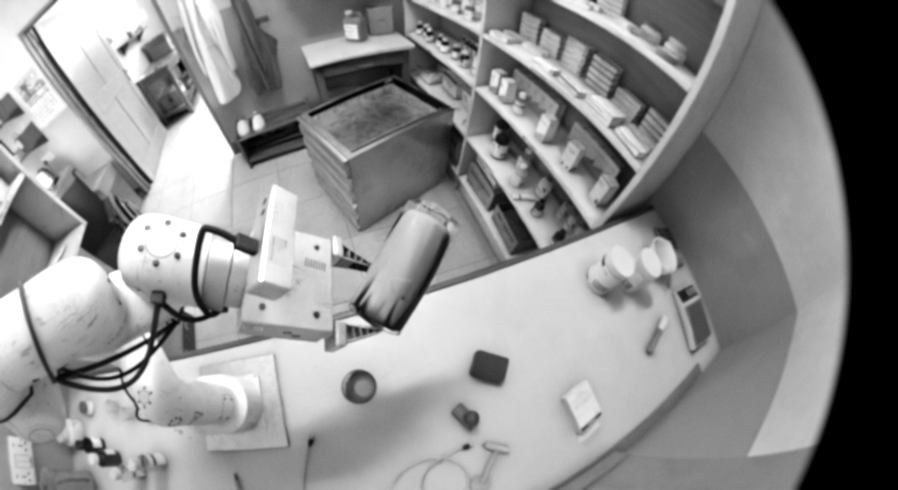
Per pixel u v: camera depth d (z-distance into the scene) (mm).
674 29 230
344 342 266
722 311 351
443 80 1629
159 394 310
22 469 284
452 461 452
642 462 253
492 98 1072
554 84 664
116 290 199
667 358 418
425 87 1697
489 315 575
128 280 190
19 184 431
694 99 221
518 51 774
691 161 397
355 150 1313
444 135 1481
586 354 490
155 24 2684
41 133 1279
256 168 2220
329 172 1587
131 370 244
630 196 553
